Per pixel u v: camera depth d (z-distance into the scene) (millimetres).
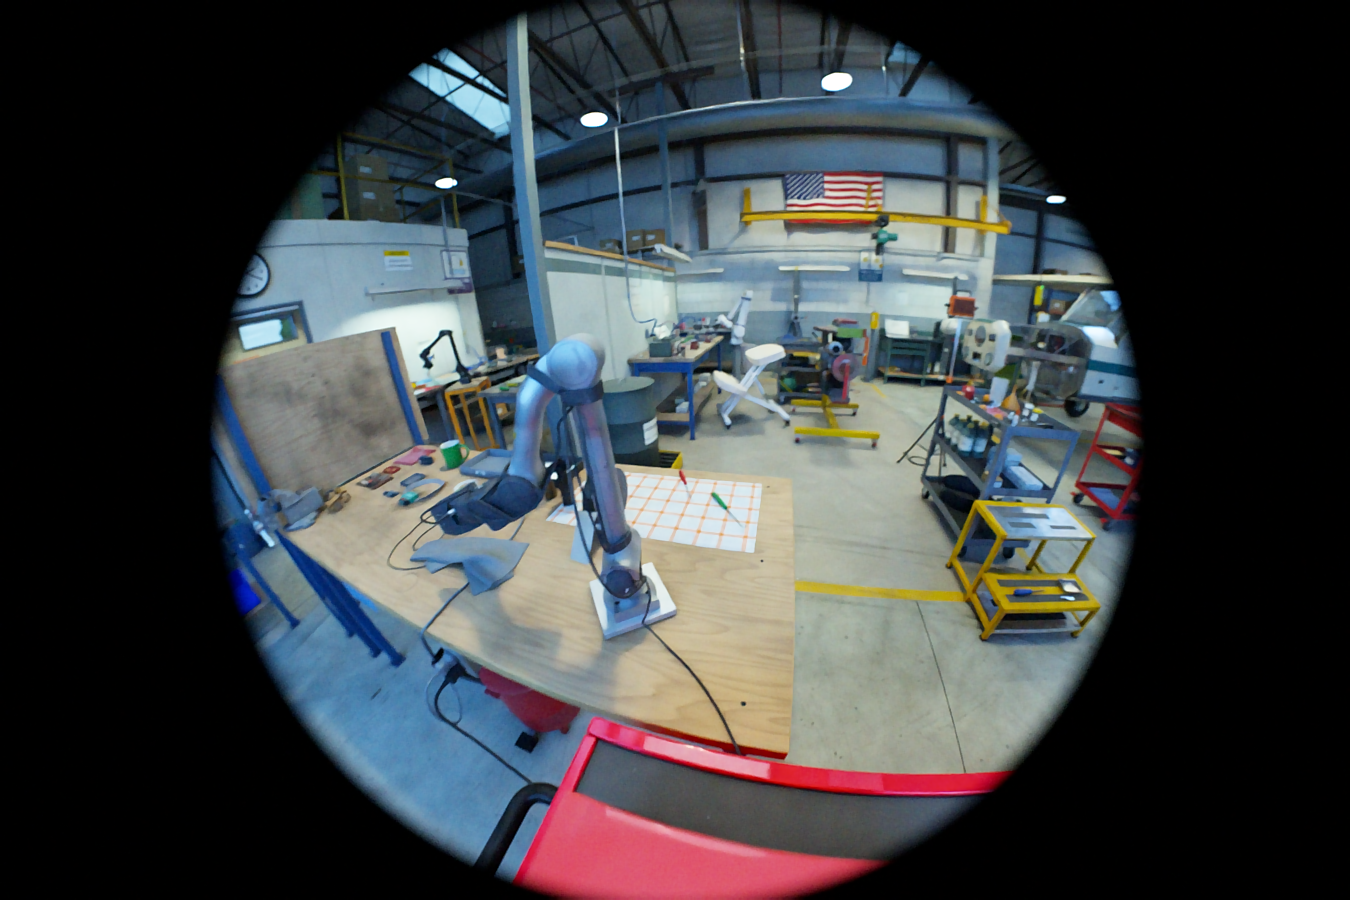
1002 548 1653
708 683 455
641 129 4175
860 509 2226
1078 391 2315
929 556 1719
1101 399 2237
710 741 381
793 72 4020
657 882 104
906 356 5597
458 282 3435
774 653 492
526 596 629
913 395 4697
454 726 532
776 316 6026
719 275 5981
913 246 4846
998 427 1339
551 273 2033
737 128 3979
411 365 3293
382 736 909
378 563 702
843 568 1743
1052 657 970
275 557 1837
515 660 493
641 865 112
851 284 5373
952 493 1876
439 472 1184
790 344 4515
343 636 1320
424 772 824
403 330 3127
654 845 121
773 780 241
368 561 706
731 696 433
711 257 5868
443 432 3829
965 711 913
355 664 1186
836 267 5065
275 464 864
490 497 476
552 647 521
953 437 1895
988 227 3688
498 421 2649
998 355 2619
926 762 794
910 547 1814
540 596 630
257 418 791
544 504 949
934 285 4902
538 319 2043
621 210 2721
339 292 2355
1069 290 3485
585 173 5799
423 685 1157
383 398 1315
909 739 885
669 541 777
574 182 5935
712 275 6015
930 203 4415
